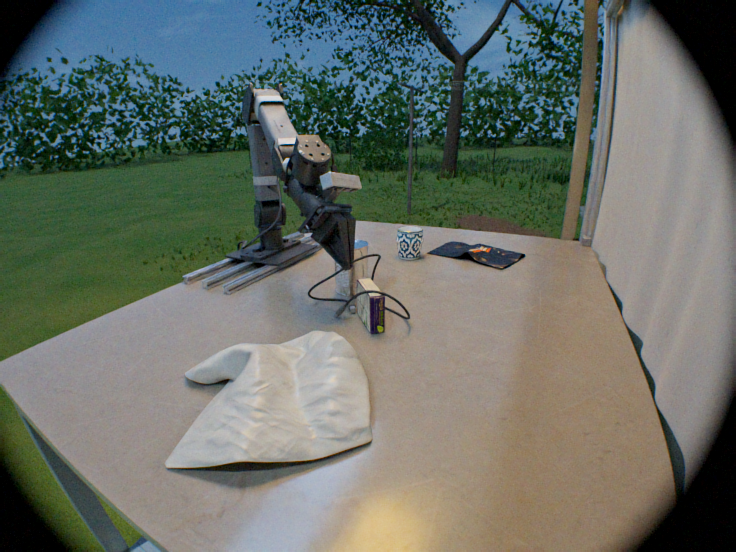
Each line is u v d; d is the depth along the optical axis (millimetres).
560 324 613
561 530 270
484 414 416
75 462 342
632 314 579
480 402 436
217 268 916
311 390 412
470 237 1185
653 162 572
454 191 7785
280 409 383
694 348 337
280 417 373
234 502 312
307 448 355
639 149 650
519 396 442
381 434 393
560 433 377
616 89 912
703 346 319
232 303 733
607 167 943
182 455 349
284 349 491
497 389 458
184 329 631
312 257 1018
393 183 9337
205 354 554
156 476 335
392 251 1055
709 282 322
